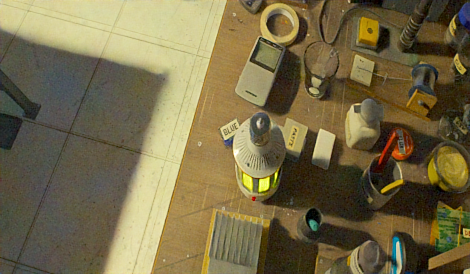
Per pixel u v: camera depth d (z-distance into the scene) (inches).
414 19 31.63
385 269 27.42
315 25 35.33
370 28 34.45
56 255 54.25
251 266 24.81
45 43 67.57
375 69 33.58
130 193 58.79
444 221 28.18
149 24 71.27
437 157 29.59
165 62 68.41
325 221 28.34
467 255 20.68
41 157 59.53
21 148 59.76
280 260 26.95
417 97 30.70
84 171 59.37
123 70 66.96
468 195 30.29
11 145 59.43
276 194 28.77
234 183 28.78
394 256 26.51
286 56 33.67
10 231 54.83
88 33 69.24
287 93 32.23
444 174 29.05
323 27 35.34
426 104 30.93
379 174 28.28
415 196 29.81
